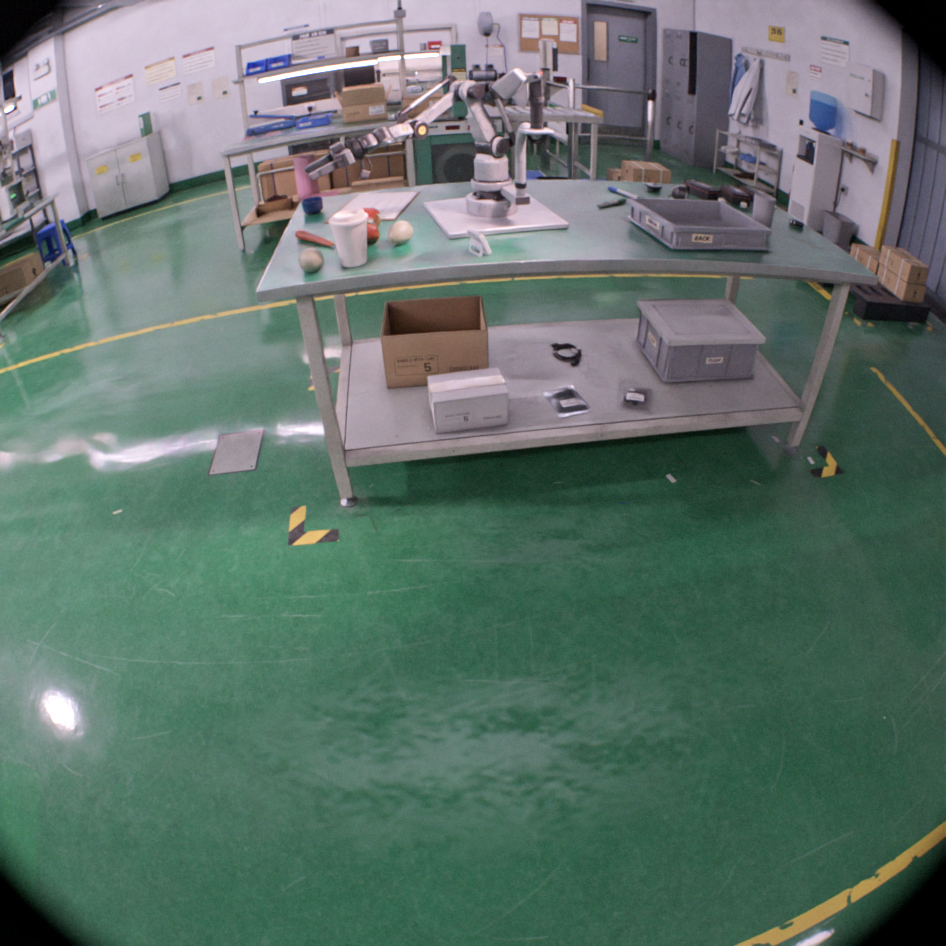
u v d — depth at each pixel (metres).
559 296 2.838
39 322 3.270
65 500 1.853
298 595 1.552
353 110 3.240
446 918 0.899
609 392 1.874
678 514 1.728
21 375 2.677
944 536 1.548
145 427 2.169
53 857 0.854
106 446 2.090
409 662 1.396
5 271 3.721
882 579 1.458
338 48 4.955
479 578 1.586
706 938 0.789
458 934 0.868
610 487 1.828
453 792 1.134
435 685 1.346
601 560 1.614
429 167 3.443
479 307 2.009
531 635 1.444
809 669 1.277
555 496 1.808
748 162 4.710
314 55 3.252
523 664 1.382
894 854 0.801
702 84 4.832
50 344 2.935
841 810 0.953
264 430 2.107
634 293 2.873
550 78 4.493
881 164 3.071
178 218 4.729
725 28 4.404
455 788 1.142
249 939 0.818
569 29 5.073
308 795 1.120
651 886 0.919
